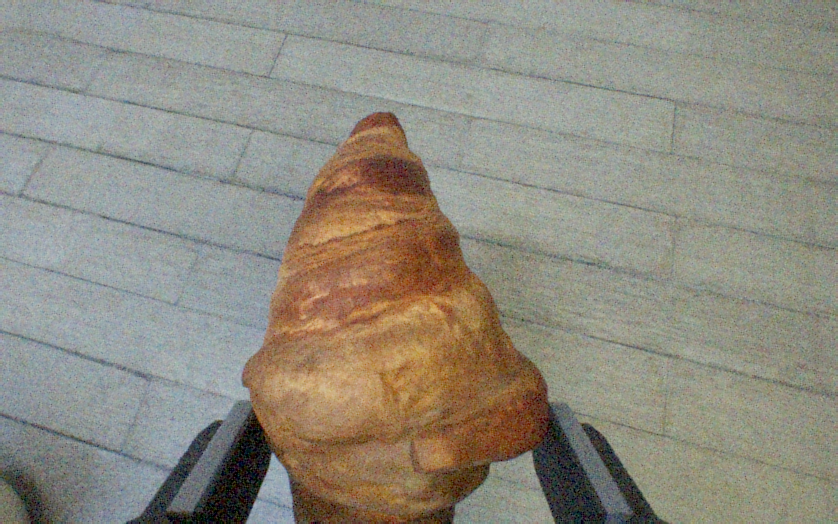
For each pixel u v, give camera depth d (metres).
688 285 0.251
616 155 0.281
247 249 0.271
